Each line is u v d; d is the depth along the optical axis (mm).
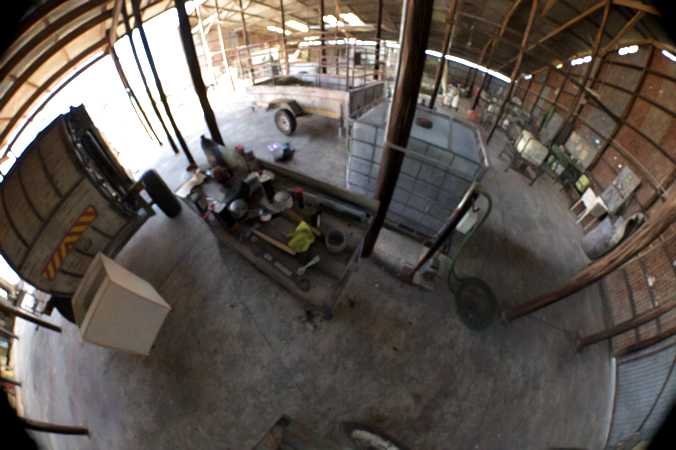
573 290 638
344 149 3133
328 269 866
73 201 477
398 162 937
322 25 3446
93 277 667
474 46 5979
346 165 1743
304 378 1131
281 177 1289
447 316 1442
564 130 2921
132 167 3293
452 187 1293
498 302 1467
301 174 1176
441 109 5474
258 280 1650
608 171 1429
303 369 1179
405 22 381
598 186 1737
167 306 1199
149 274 1517
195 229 1992
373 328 1412
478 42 5347
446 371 1122
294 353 1259
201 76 1097
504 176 2985
